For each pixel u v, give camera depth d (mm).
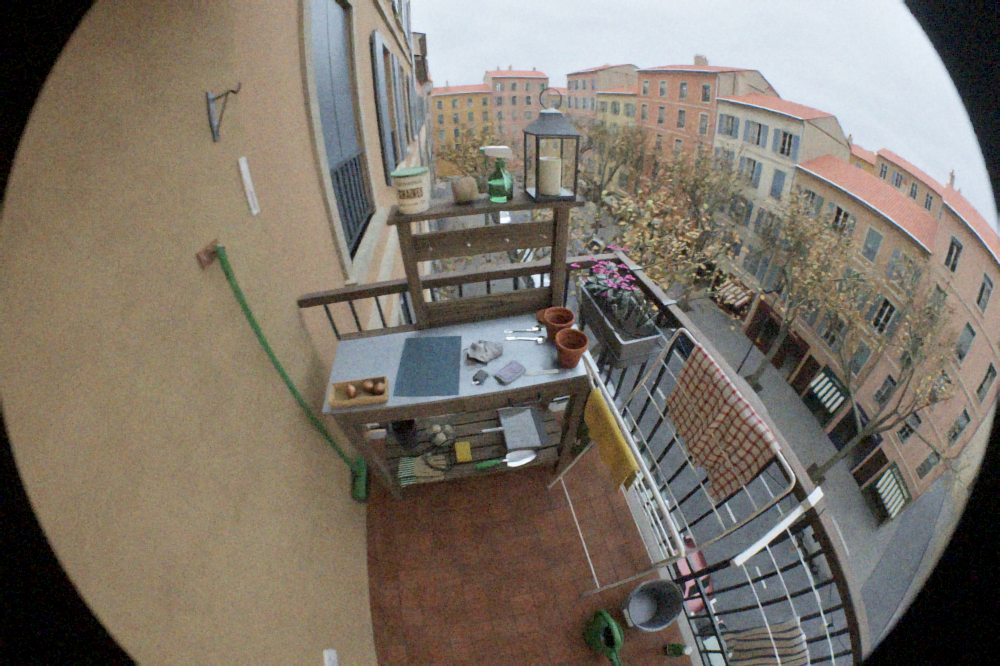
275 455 761
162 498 276
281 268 1015
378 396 916
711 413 749
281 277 1011
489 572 1124
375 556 1155
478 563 1161
